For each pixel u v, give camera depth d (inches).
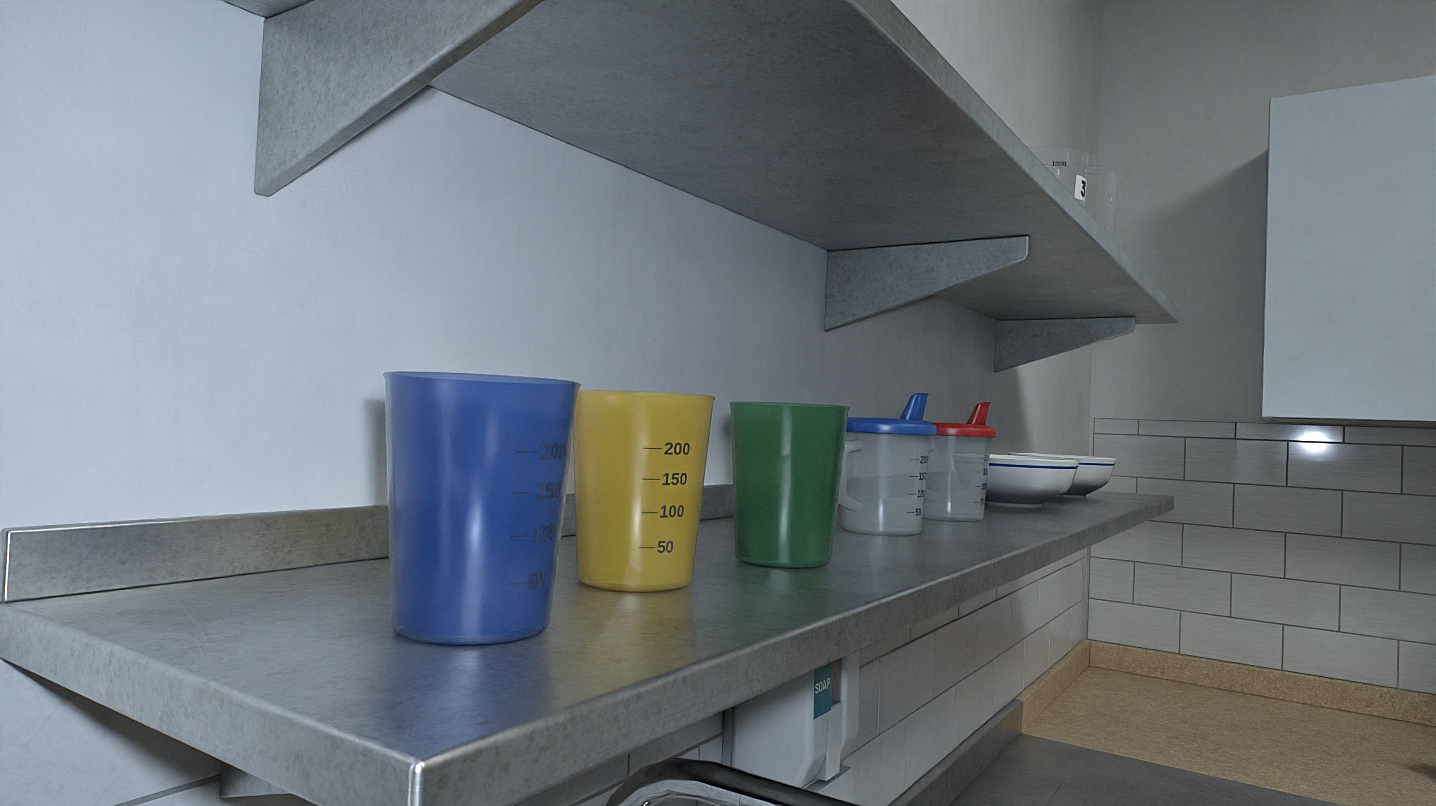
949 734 53.08
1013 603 64.17
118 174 15.73
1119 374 84.64
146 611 13.99
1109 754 60.86
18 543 14.23
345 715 9.66
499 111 22.42
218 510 17.30
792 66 18.83
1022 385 65.53
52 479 15.00
